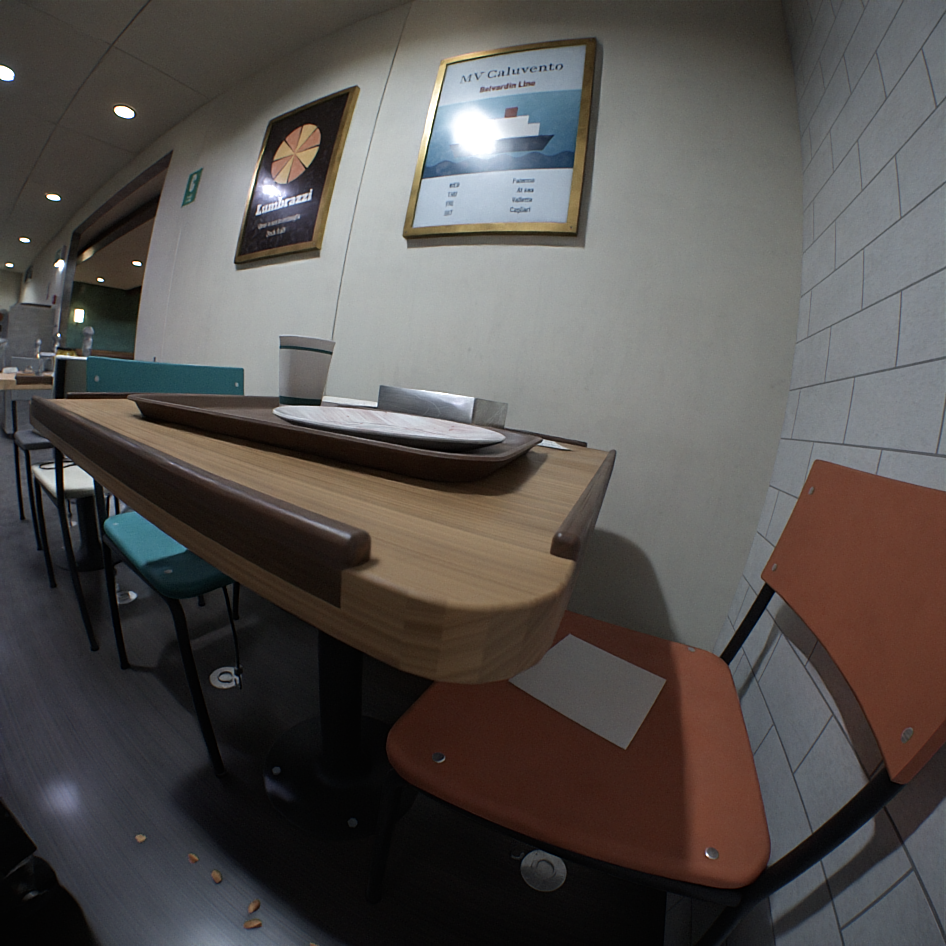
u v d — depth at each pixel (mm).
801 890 199
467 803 279
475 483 262
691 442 758
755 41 508
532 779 303
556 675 465
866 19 203
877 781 149
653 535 812
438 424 489
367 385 1058
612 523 846
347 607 116
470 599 107
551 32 700
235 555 138
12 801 311
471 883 472
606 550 858
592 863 241
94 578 1055
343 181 1015
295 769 634
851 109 324
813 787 273
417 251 948
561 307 829
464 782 293
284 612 1208
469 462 231
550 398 867
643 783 298
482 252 881
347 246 1036
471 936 376
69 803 375
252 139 1170
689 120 634
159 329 1530
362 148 975
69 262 2379
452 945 359
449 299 931
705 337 717
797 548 448
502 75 763
